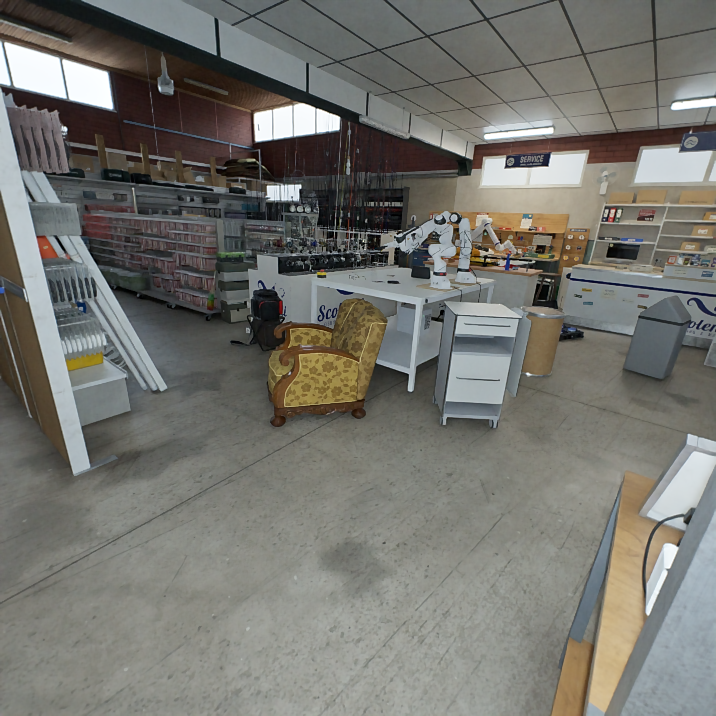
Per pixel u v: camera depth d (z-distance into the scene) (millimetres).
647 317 3845
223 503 1915
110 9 2892
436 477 2195
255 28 3660
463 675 1232
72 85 8859
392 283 3570
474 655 1291
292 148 11697
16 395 2823
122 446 2335
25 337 2035
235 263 4978
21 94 8189
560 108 5571
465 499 2029
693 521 361
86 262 2451
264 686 1176
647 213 6713
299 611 1407
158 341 4259
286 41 3896
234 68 3798
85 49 8307
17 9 6779
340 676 1212
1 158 1548
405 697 1167
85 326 2032
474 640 1338
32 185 2185
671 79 4353
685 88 4594
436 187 9075
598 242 7273
